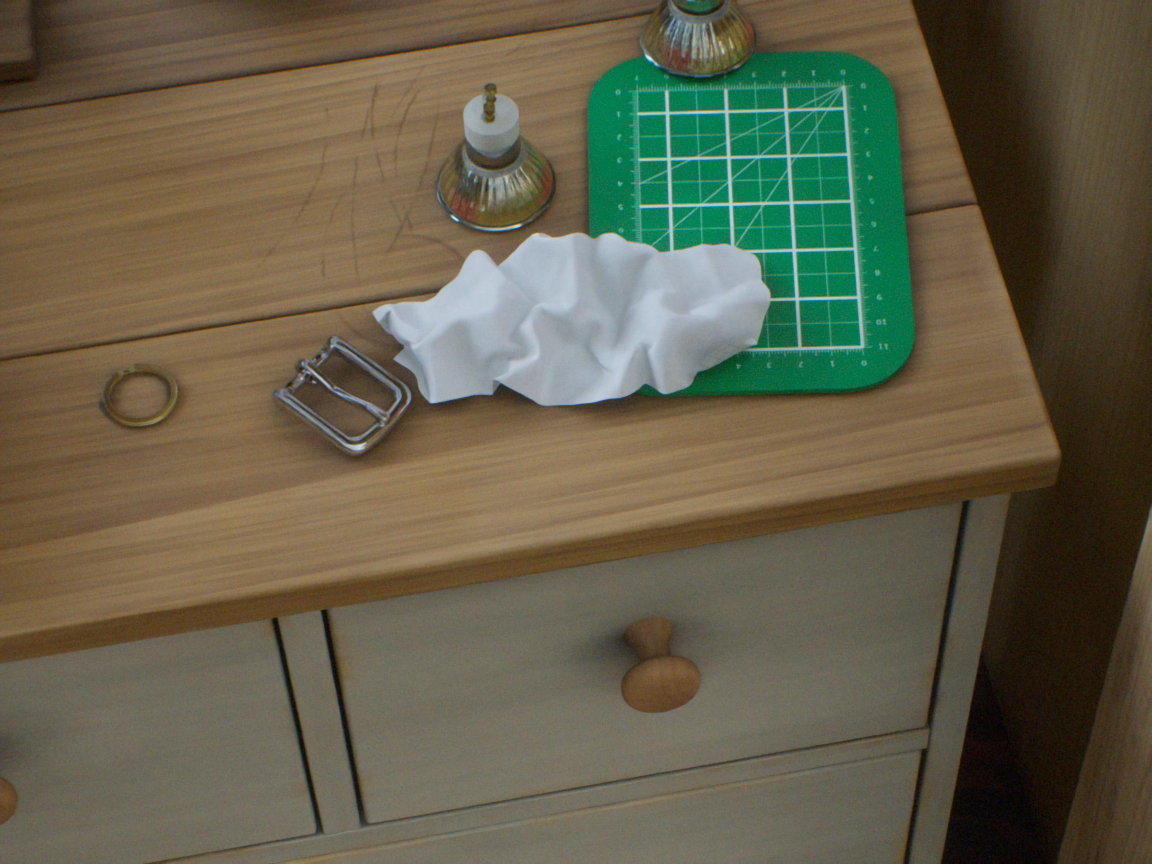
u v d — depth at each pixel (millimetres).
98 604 1093
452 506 1113
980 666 2051
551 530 1106
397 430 1133
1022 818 1986
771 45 1234
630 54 1233
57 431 1136
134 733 1194
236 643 1150
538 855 1355
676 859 1385
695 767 1314
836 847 1406
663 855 1379
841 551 1176
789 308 1155
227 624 1110
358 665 1181
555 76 1228
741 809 1353
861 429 1128
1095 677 1752
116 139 1215
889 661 1260
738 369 1140
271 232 1187
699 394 1136
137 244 1185
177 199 1197
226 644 1149
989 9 1741
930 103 1215
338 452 1128
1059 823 1910
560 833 1340
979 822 1986
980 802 1994
